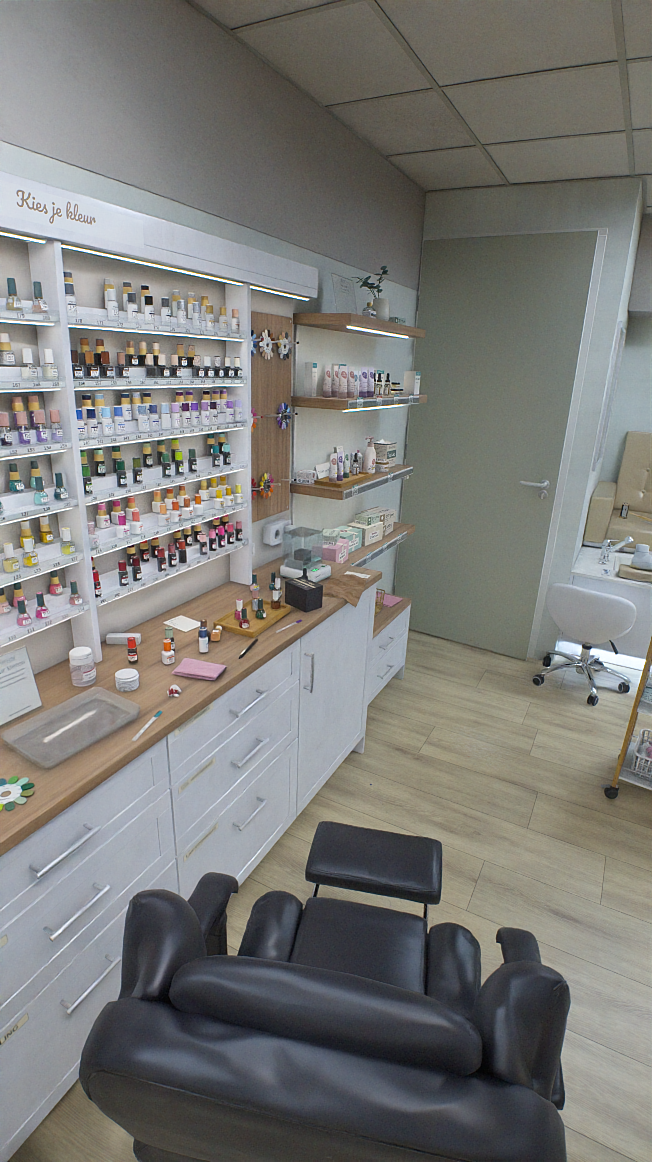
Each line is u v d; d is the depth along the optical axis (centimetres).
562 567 343.3
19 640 145.5
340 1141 48.1
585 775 260.6
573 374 303.3
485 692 326.5
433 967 119.8
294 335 230.7
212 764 157.0
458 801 242.4
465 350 328.8
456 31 161.4
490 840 222.3
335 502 294.5
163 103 151.6
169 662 159.1
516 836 224.6
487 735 287.7
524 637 359.1
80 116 131.8
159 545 179.8
